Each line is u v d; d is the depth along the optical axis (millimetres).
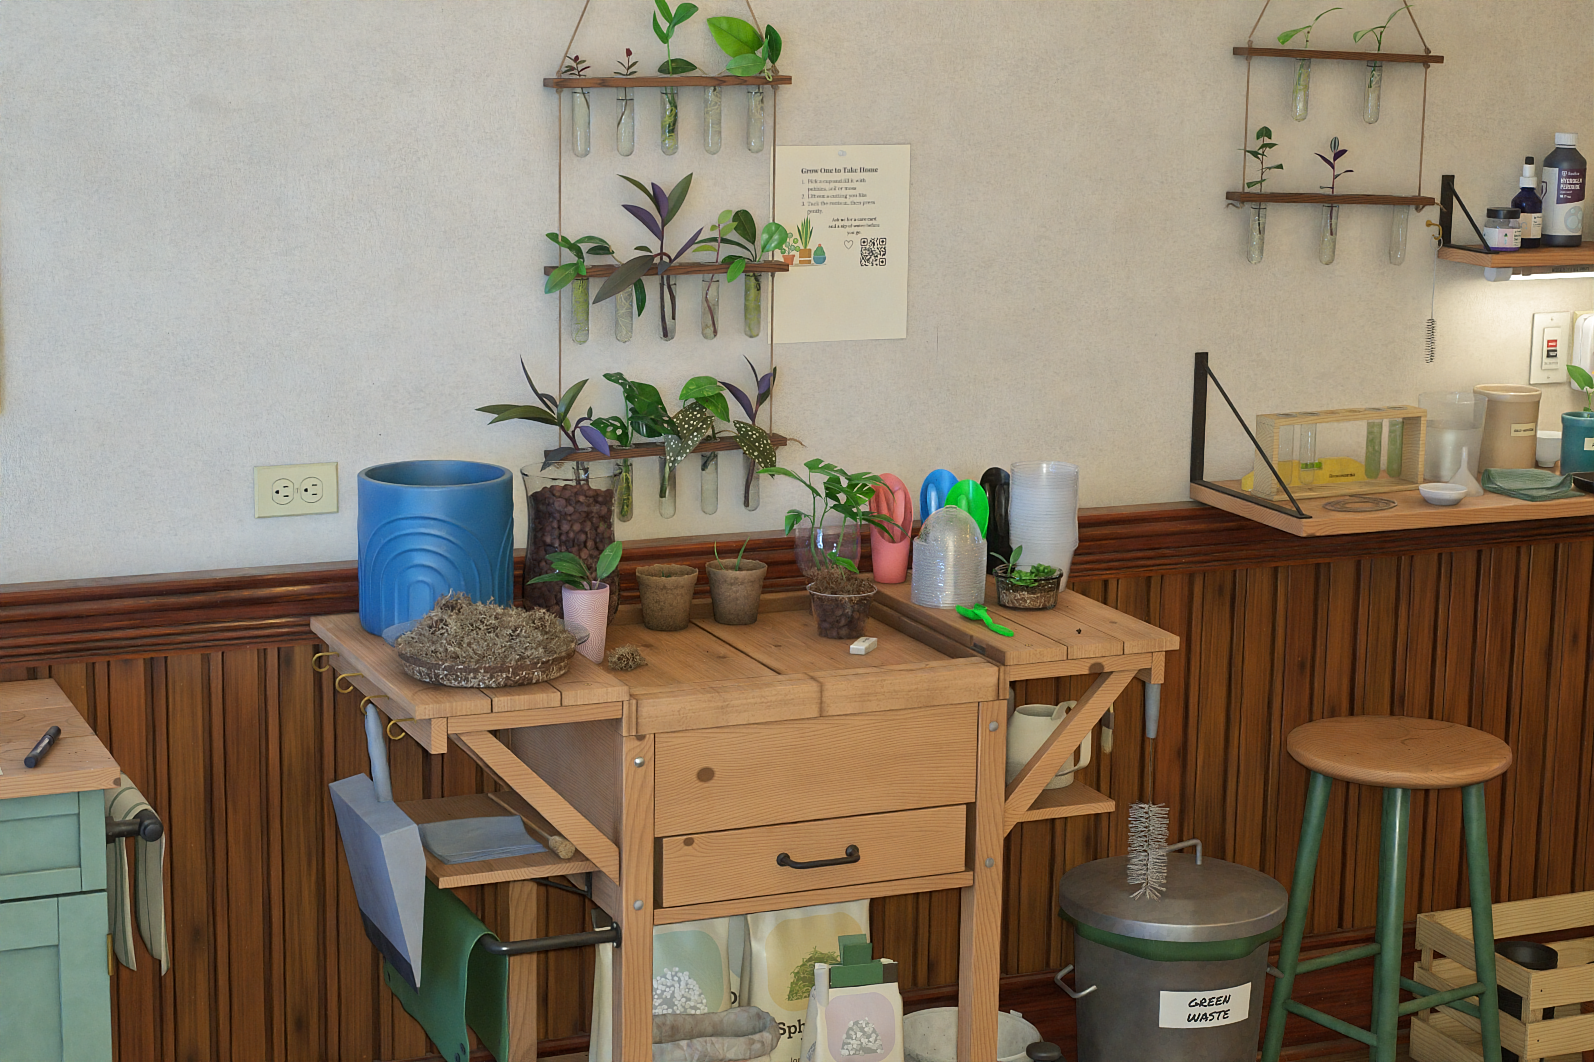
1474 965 4704
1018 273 4440
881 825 3881
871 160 4311
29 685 3900
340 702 4130
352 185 4018
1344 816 4854
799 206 4281
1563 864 5037
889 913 4538
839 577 4133
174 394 3975
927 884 3928
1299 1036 4874
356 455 4089
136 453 3969
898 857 3900
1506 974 4629
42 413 3911
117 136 3884
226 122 3936
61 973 3579
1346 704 4801
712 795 3780
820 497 4235
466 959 3743
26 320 3881
